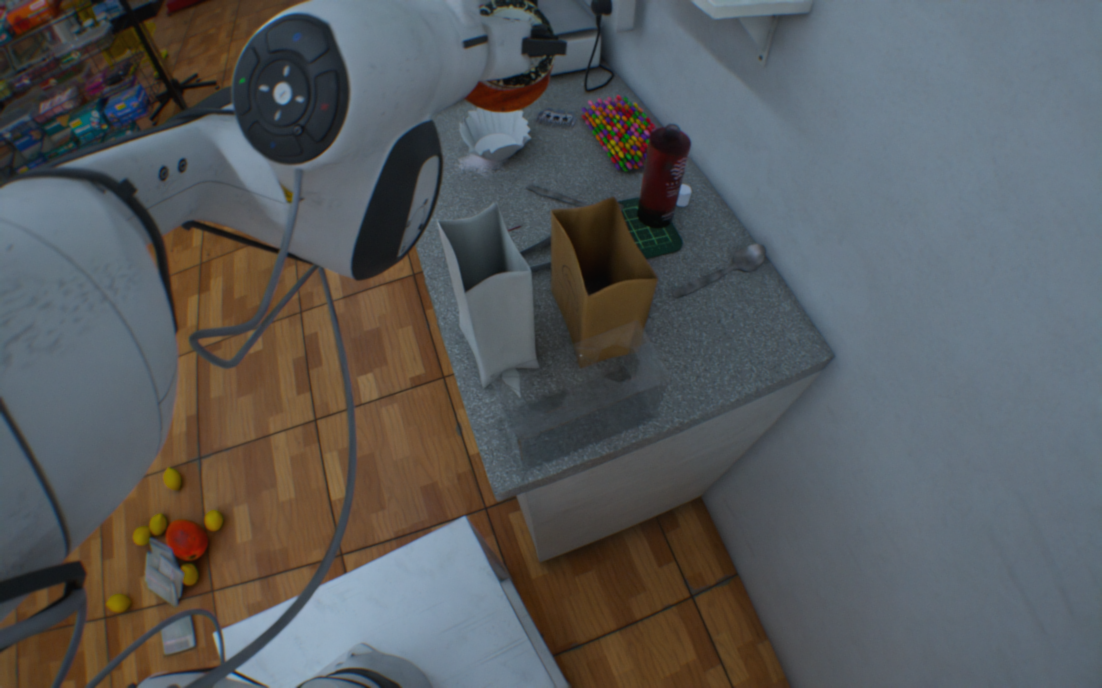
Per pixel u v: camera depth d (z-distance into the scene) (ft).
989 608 1.651
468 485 4.873
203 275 6.303
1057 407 1.259
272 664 1.996
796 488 3.071
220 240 6.626
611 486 2.754
